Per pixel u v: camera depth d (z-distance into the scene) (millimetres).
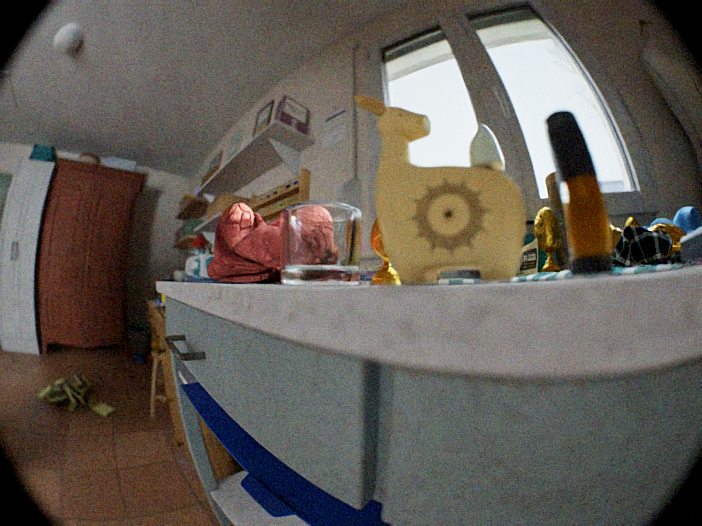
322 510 139
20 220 659
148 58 849
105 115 1164
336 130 993
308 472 120
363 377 104
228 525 395
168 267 2674
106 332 1547
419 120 139
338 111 1000
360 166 892
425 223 120
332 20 948
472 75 596
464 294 64
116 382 1138
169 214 2696
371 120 878
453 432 74
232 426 270
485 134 117
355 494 96
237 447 223
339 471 105
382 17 892
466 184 111
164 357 686
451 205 113
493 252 102
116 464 424
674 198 202
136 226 2299
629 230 125
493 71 547
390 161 143
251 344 166
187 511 389
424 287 73
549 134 71
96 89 822
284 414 137
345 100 987
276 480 176
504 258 99
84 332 1323
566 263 262
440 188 117
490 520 51
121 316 1723
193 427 445
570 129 60
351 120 948
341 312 92
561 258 338
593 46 284
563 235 264
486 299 60
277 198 1173
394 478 85
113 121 1297
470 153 124
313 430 120
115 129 1418
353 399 105
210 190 1544
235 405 186
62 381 615
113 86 911
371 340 82
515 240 97
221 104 1608
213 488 421
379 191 138
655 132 213
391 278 379
